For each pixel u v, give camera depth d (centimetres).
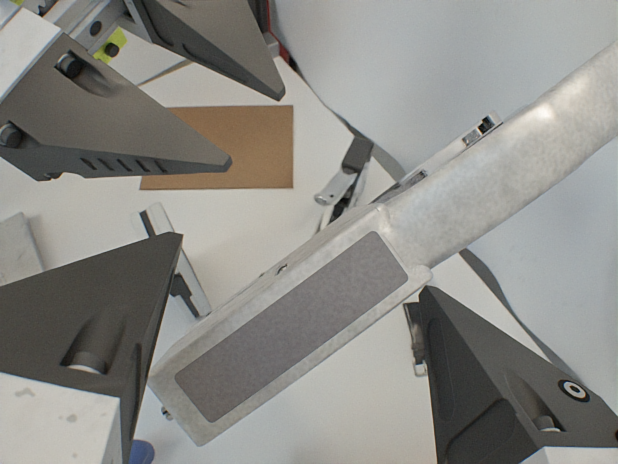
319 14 49.6
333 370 42.8
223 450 39.0
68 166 14.1
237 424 40.1
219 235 49.6
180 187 52.1
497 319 45.6
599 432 8.5
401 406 41.3
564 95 10.4
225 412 11.0
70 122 12.8
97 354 7.5
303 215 51.1
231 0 14.5
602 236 31.5
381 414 40.9
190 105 58.9
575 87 10.4
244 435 39.7
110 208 50.9
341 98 55.9
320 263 11.2
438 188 11.0
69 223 49.8
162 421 40.0
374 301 11.3
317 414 40.8
